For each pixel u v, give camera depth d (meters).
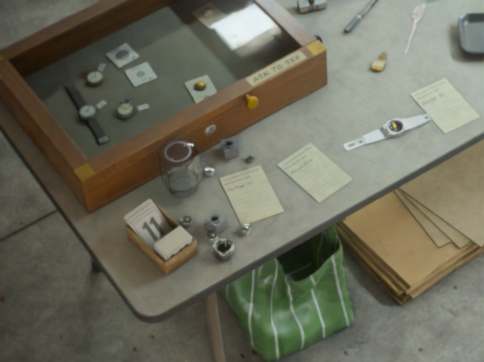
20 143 2.793
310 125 2.802
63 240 3.570
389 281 3.402
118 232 2.645
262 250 2.609
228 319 3.405
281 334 3.257
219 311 3.420
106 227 2.653
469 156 3.596
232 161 2.748
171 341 3.369
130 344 3.366
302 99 2.847
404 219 3.489
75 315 3.423
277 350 3.277
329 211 2.663
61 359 3.344
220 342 2.946
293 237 2.627
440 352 3.329
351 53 2.925
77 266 3.517
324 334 3.338
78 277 3.495
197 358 3.336
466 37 2.932
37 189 3.679
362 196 2.684
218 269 2.585
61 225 3.601
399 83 2.868
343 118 2.811
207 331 3.384
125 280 2.574
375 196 2.690
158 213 2.622
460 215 3.476
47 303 3.448
